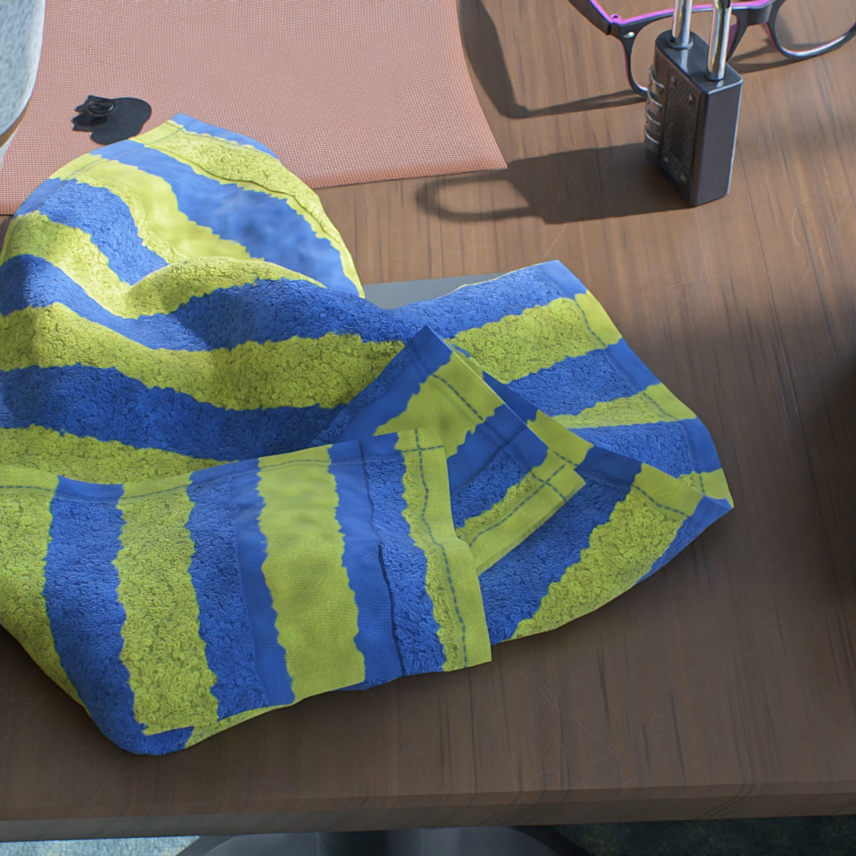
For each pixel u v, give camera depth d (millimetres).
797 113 825
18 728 617
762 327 738
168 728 593
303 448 680
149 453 684
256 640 597
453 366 661
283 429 683
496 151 806
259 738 614
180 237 765
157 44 856
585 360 716
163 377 689
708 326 739
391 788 602
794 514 676
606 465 654
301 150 807
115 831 603
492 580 641
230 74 842
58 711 621
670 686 628
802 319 741
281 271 699
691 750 612
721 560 663
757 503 680
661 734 616
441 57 849
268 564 607
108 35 860
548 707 622
